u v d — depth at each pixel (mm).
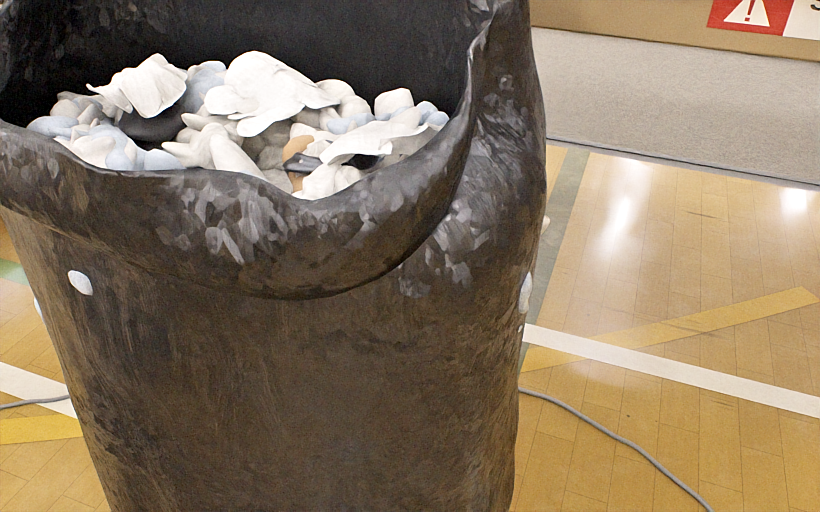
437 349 471
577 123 2013
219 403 532
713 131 1983
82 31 665
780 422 1083
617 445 1039
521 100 498
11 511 929
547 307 1311
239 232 412
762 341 1240
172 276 459
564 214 1593
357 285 423
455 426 532
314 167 502
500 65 483
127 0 676
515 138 479
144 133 559
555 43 2632
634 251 1473
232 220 414
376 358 475
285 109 545
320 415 508
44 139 440
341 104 590
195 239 426
